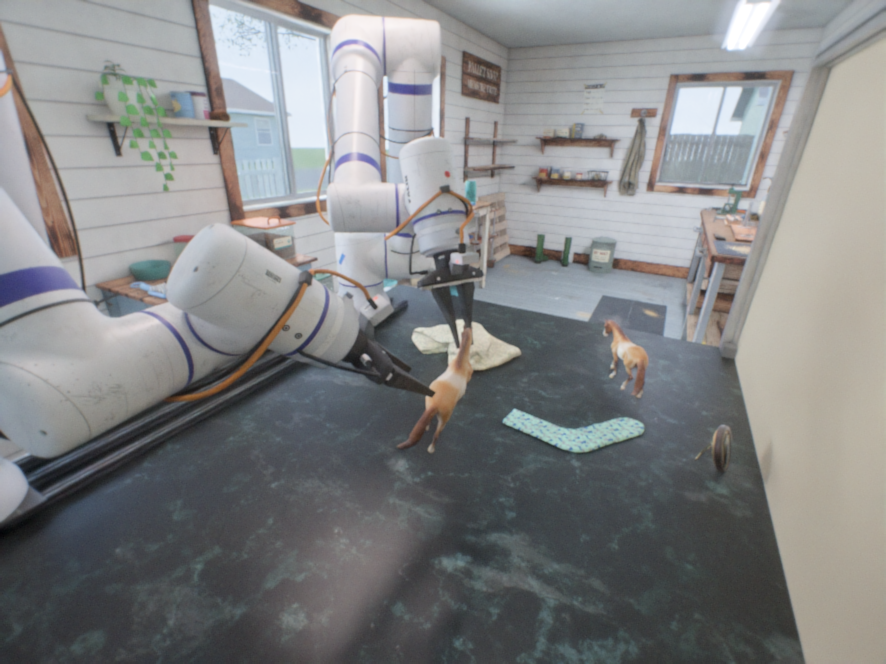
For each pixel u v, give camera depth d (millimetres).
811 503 621
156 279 1835
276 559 652
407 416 999
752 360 1115
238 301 427
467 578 632
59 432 367
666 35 4182
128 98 1553
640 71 4415
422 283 741
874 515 473
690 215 4663
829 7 3240
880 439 494
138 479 795
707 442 940
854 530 503
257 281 434
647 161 4669
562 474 837
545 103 4933
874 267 600
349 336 525
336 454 873
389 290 1832
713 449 834
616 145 4752
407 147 737
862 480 510
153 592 600
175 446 882
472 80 4267
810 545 596
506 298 4119
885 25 683
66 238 1639
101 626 557
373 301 560
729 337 1338
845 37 860
